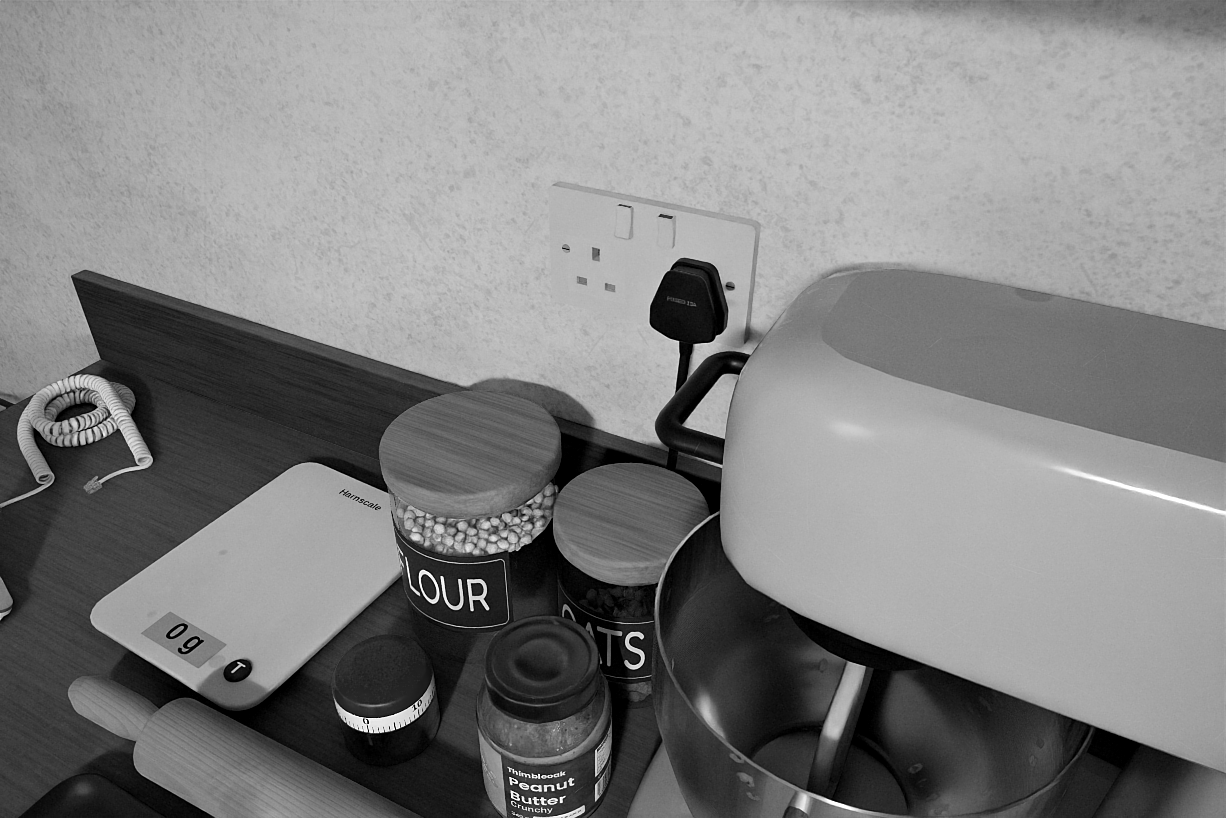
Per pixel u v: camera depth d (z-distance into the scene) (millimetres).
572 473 720
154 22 711
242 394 882
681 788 439
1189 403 293
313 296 788
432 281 712
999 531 296
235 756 523
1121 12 418
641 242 592
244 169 748
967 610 318
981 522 298
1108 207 462
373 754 565
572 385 698
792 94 508
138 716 562
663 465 670
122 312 909
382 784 564
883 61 477
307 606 661
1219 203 438
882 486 309
